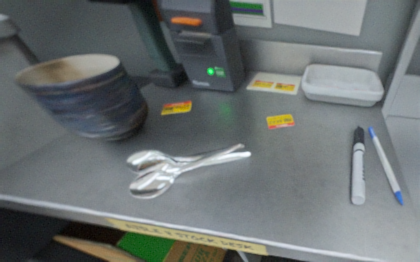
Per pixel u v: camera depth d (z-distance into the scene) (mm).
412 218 189
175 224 171
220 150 222
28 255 242
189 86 365
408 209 196
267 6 359
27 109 244
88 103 193
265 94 359
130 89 225
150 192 190
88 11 414
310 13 358
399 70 359
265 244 165
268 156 240
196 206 185
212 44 297
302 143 262
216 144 251
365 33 369
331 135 279
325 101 353
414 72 407
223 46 298
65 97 181
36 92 173
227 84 343
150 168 197
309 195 201
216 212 181
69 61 220
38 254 257
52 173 203
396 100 425
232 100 336
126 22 419
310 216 184
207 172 216
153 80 347
